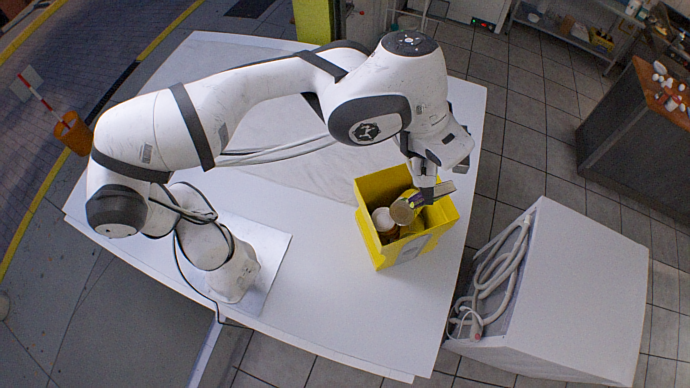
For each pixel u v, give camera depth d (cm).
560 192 211.5
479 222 201.3
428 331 93.9
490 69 268.8
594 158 195.4
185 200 66.7
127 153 32.2
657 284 175.2
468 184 117.2
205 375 157.2
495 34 296.5
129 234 40.0
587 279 97.0
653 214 202.5
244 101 41.6
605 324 88.9
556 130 238.3
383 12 241.6
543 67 275.8
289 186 116.4
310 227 109.5
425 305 97.7
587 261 100.0
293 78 44.4
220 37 159.8
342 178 117.9
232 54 151.6
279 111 132.6
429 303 97.9
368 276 102.1
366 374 160.8
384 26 240.4
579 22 268.9
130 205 37.6
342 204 113.4
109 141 31.3
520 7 286.2
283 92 45.7
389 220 92.3
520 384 154.1
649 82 141.2
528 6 288.3
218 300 97.6
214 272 91.0
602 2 209.2
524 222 112.4
